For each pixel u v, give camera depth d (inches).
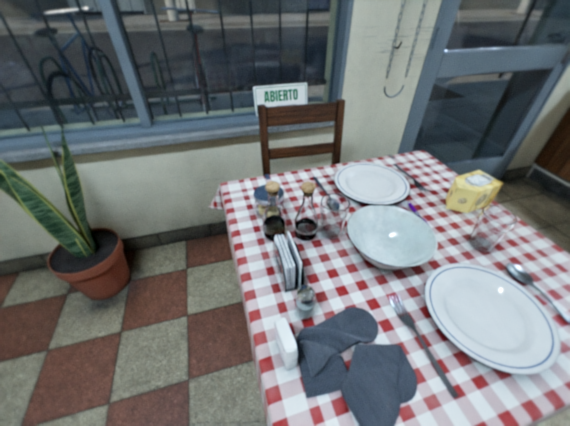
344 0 47.99
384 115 63.04
